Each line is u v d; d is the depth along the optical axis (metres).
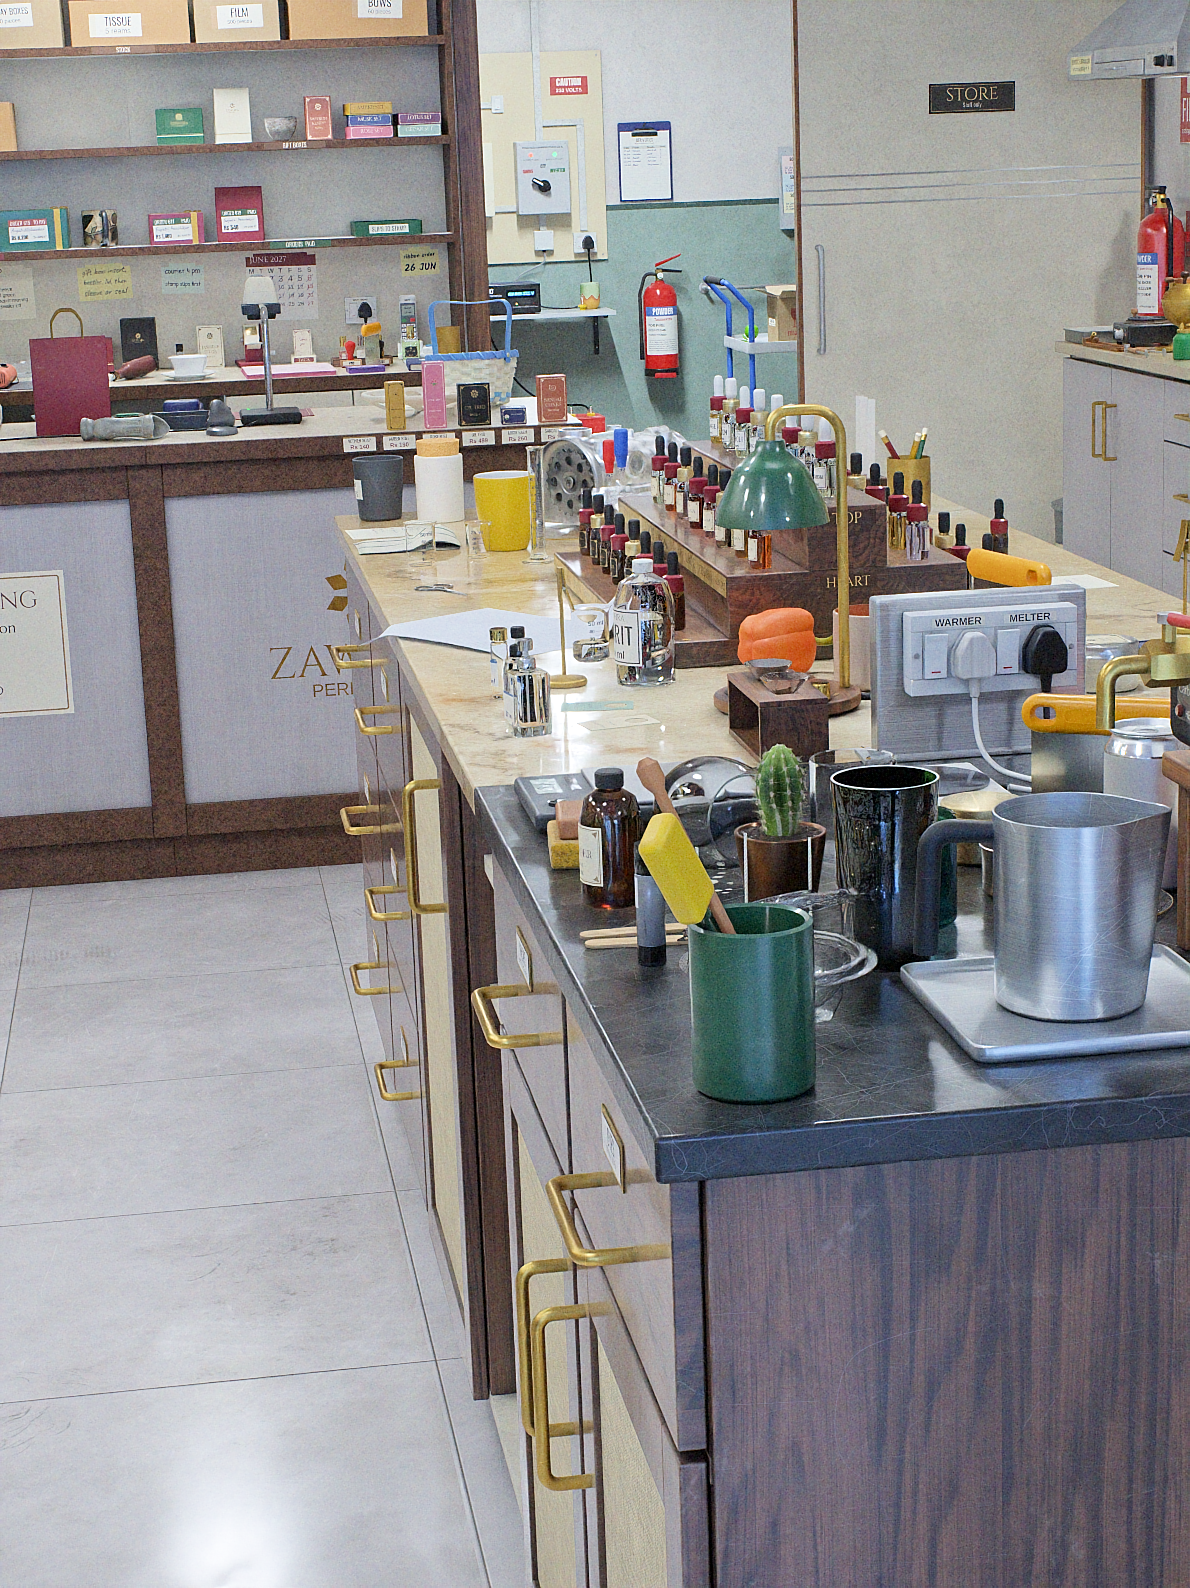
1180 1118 1.678
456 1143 3.146
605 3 11.684
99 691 5.818
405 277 8.086
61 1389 3.480
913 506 3.101
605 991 1.914
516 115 11.710
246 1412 3.397
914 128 8.180
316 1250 3.890
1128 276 8.375
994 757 2.580
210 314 8.024
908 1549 1.736
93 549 5.752
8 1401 3.452
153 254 7.763
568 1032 2.092
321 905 5.671
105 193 7.907
